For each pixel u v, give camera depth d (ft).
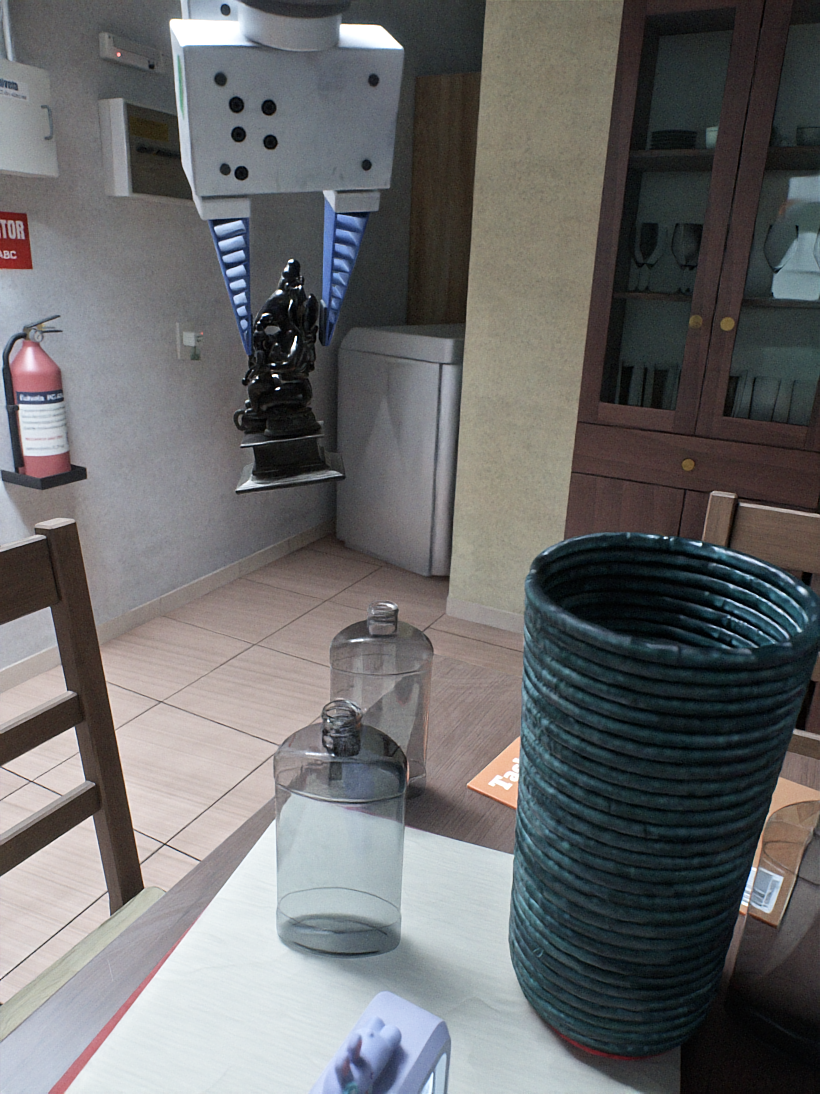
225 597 9.833
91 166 7.325
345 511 11.447
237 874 2.047
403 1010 1.408
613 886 1.425
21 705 7.325
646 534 1.694
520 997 1.738
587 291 7.800
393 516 10.787
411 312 13.120
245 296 1.717
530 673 1.478
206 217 1.516
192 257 8.665
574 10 7.173
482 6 13.528
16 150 6.283
